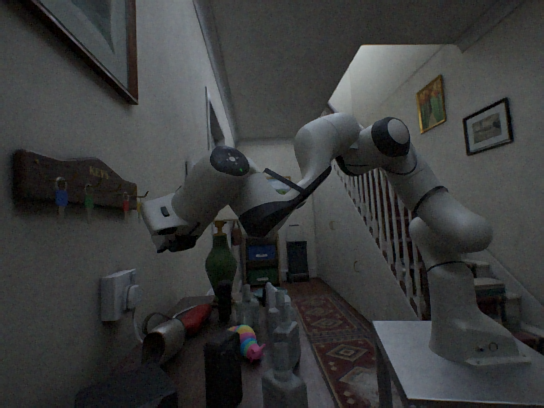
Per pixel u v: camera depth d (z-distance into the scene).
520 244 1.958
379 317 2.364
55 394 0.408
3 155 0.346
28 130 0.387
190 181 0.444
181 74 1.279
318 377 0.442
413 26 2.139
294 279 4.668
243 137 4.661
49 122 0.428
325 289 3.894
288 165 4.840
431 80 2.813
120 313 0.547
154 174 0.862
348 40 2.260
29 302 0.372
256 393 0.411
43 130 0.415
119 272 0.597
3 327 0.333
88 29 0.541
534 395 0.544
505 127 2.016
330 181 3.645
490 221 2.199
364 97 4.485
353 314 2.827
